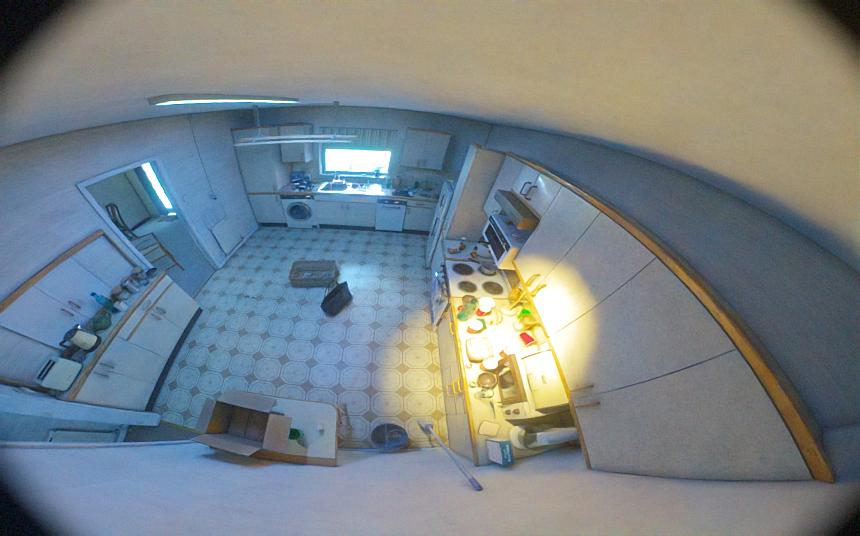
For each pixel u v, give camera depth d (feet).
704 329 1.201
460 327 5.248
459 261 7.309
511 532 0.729
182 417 3.335
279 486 1.383
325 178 10.796
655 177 2.387
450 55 0.725
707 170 1.153
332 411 3.506
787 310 0.866
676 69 0.264
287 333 6.800
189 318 5.426
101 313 2.499
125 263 3.322
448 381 5.650
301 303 7.921
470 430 3.340
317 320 7.529
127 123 1.997
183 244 8.618
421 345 7.657
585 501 0.961
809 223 0.518
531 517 0.899
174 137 3.656
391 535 0.752
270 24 0.305
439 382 6.645
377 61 0.920
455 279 6.602
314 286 8.684
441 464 3.053
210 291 7.084
